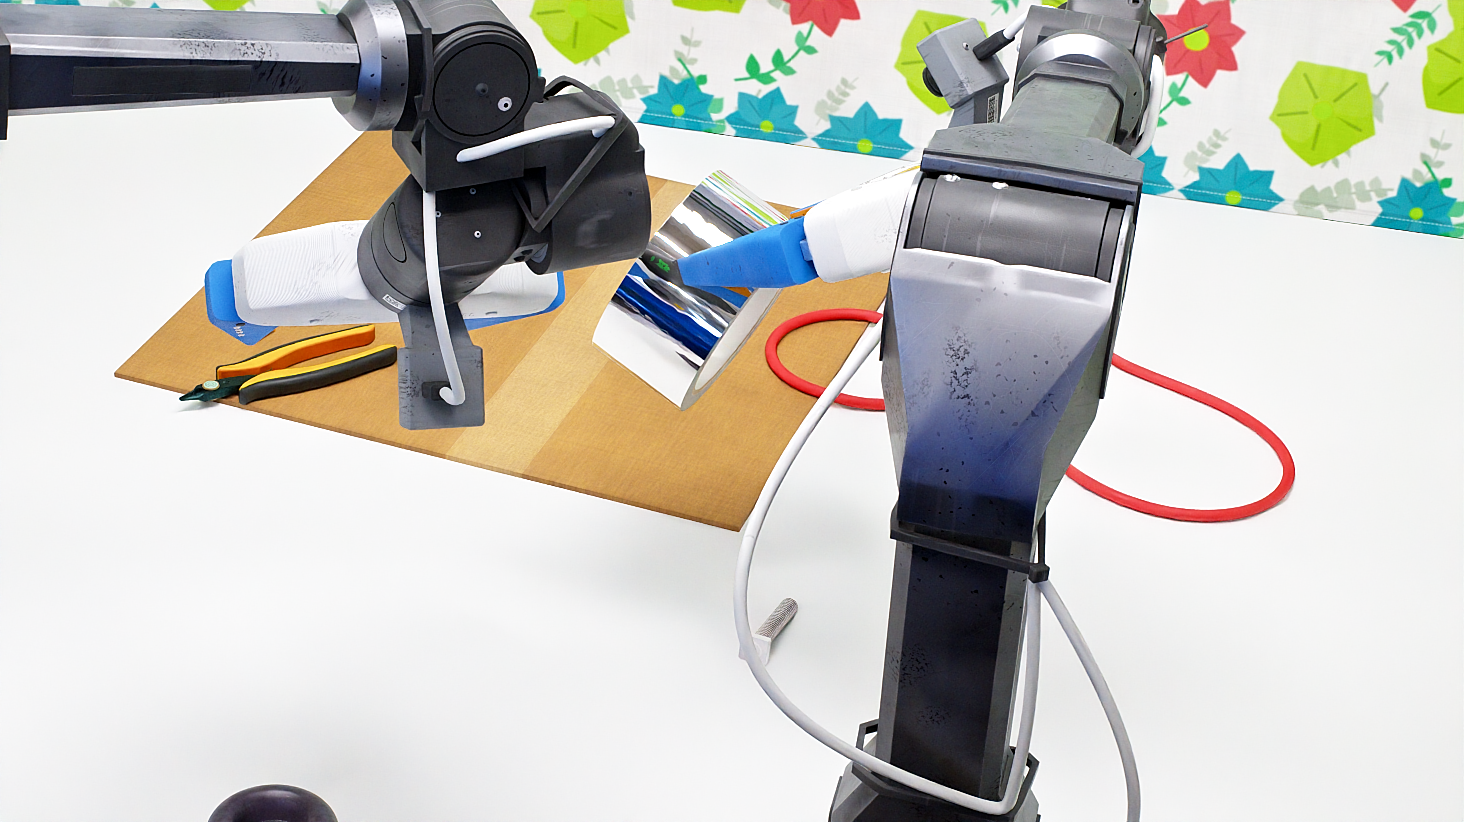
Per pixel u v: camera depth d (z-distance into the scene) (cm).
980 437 107.8
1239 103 203.4
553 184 129.3
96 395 177.6
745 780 151.2
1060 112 119.4
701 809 149.1
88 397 177.4
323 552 165.6
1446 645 165.0
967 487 108.1
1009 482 107.9
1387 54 199.7
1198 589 168.0
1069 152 113.3
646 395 180.9
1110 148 114.3
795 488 174.0
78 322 184.5
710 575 166.1
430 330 133.5
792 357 185.8
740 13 206.6
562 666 158.2
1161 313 194.1
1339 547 172.5
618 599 163.6
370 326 183.5
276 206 198.6
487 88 124.5
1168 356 189.5
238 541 165.9
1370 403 186.3
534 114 129.5
